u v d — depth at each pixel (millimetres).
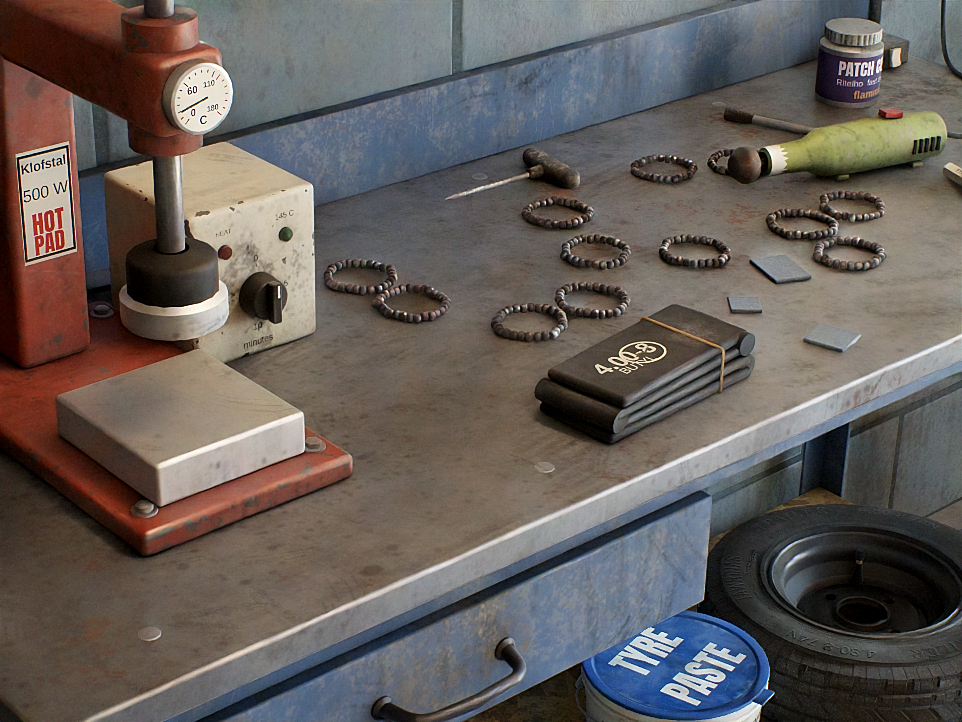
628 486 1680
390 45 2203
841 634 2437
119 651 1452
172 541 1569
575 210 2189
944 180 2287
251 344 1859
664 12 2470
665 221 2167
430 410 1781
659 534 1783
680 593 1835
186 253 1589
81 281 1787
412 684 1636
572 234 2131
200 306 1586
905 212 2202
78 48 1557
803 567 2624
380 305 1951
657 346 1805
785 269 2052
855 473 3110
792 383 1841
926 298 2008
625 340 1814
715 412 1789
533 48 2347
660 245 2093
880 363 1880
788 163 2239
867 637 2431
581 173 2284
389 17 2189
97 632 1472
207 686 1443
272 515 1620
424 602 1565
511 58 2329
